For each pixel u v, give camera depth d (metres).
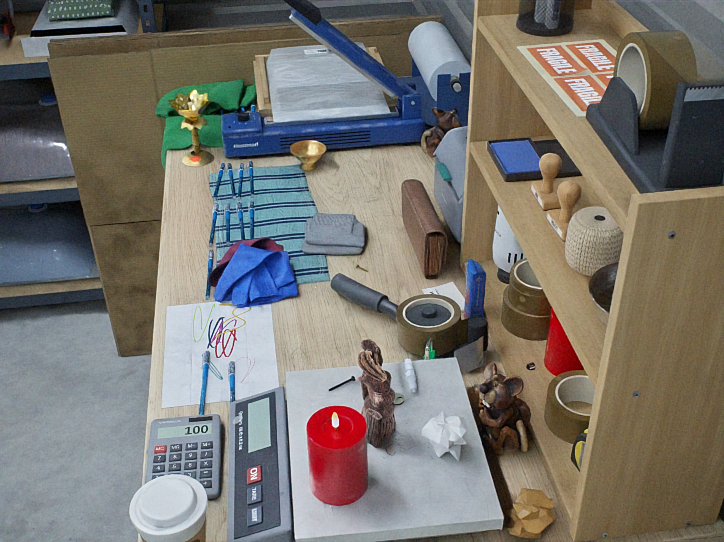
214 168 1.934
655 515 1.111
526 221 1.253
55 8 2.519
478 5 1.323
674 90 0.895
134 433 2.529
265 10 2.922
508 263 1.500
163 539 1.011
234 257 1.573
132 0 2.735
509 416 1.218
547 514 1.101
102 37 2.250
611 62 1.175
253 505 1.124
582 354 1.025
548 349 1.339
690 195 0.839
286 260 1.594
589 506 1.081
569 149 1.002
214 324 1.490
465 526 1.081
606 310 1.065
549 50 1.213
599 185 0.924
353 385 1.274
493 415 1.232
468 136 1.458
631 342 0.932
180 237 1.711
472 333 1.377
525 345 1.405
